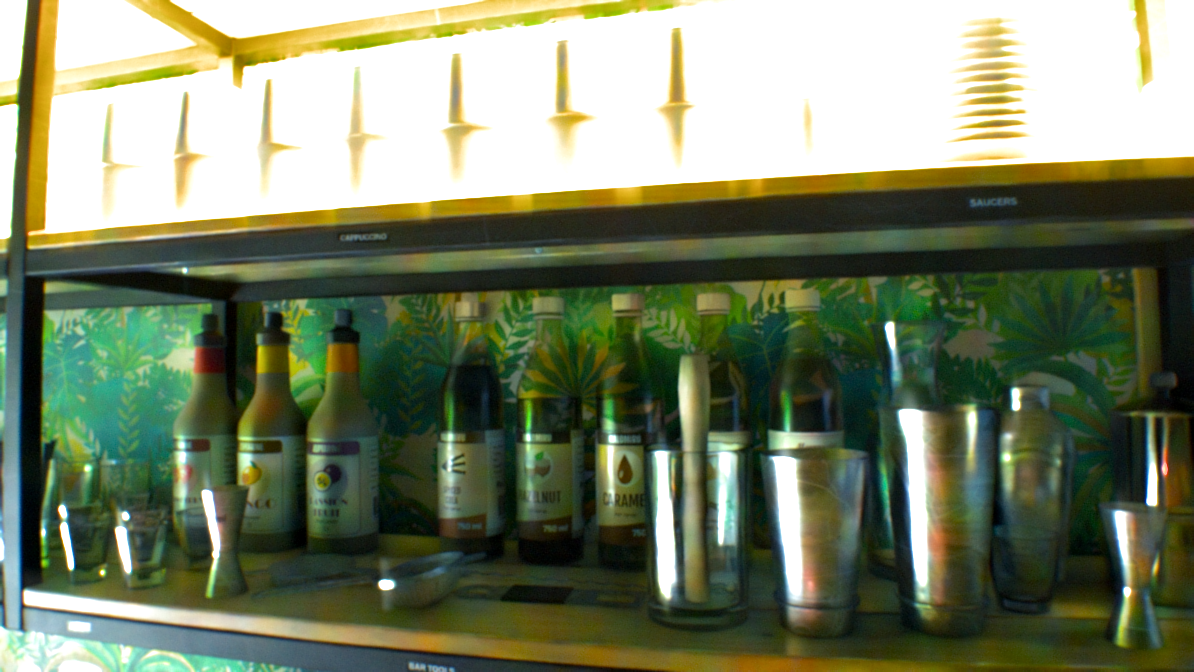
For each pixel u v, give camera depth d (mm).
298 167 654
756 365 848
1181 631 519
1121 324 764
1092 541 760
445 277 900
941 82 529
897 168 512
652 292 879
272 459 828
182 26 895
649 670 535
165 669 1009
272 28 963
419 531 931
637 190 552
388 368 951
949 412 528
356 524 809
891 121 567
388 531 941
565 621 594
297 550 841
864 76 836
